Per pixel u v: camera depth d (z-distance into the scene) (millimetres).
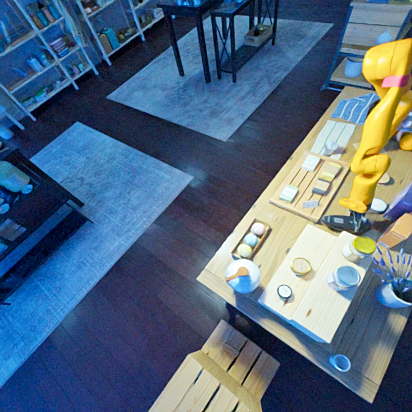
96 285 1997
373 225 1016
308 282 885
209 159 2486
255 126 2609
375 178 792
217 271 1039
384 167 751
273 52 3269
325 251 931
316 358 821
